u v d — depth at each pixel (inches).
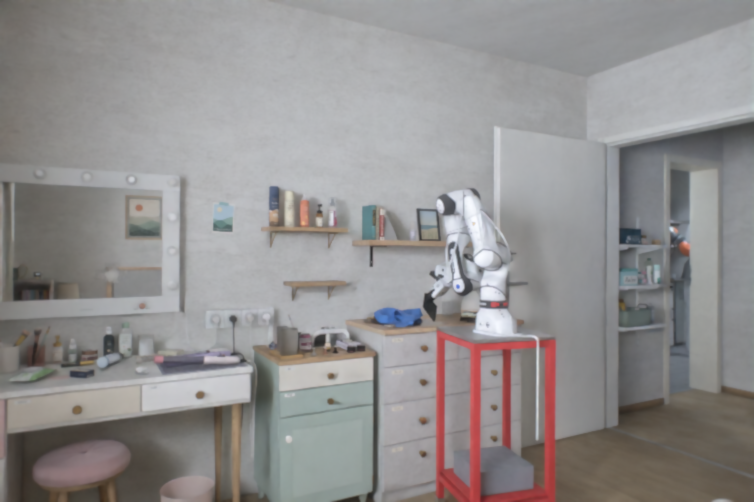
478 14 110.77
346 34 113.56
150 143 94.89
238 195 102.49
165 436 96.21
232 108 101.90
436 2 105.55
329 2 105.76
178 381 78.68
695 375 186.92
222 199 101.03
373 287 116.86
